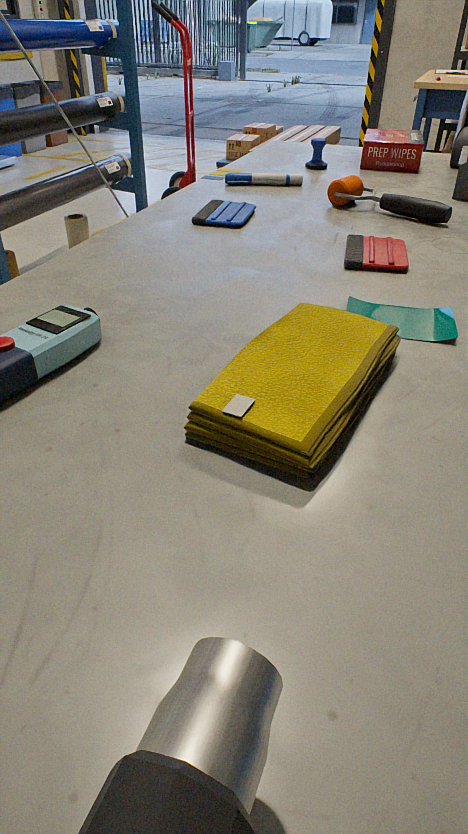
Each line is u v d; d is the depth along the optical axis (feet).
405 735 0.716
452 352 1.544
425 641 0.825
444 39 15.839
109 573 0.921
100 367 1.462
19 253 10.511
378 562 0.944
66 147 19.068
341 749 0.702
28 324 1.461
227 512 1.037
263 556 0.953
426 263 2.108
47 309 1.748
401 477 1.120
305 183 3.118
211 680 0.542
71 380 1.408
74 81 19.965
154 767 0.464
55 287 1.891
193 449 1.187
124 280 1.946
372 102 16.860
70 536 0.986
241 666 0.556
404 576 0.921
